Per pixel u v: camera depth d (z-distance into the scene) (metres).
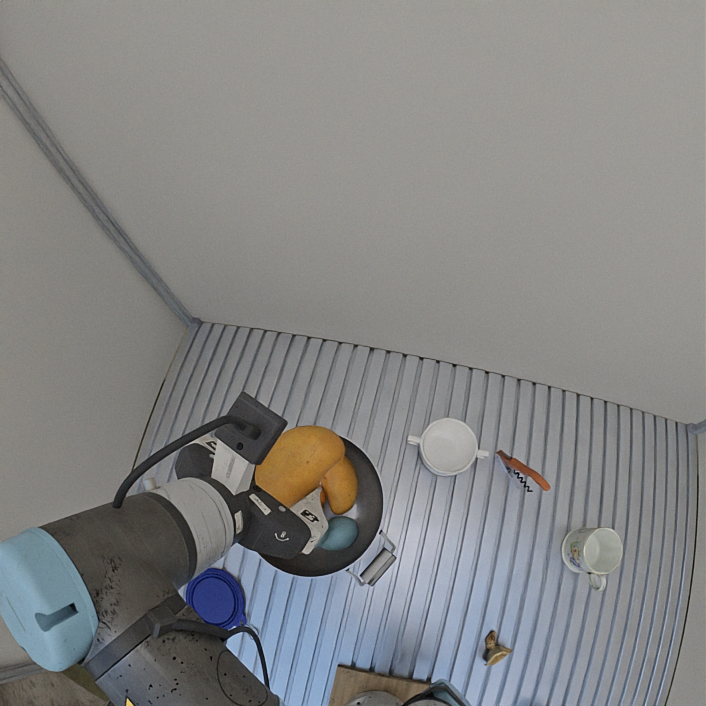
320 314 0.683
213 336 0.792
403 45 0.204
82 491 0.561
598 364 0.603
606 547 0.603
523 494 0.681
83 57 0.186
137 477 0.152
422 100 0.256
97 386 0.563
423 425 0.717
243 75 0.243
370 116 0.283
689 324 0.419
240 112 0.288
